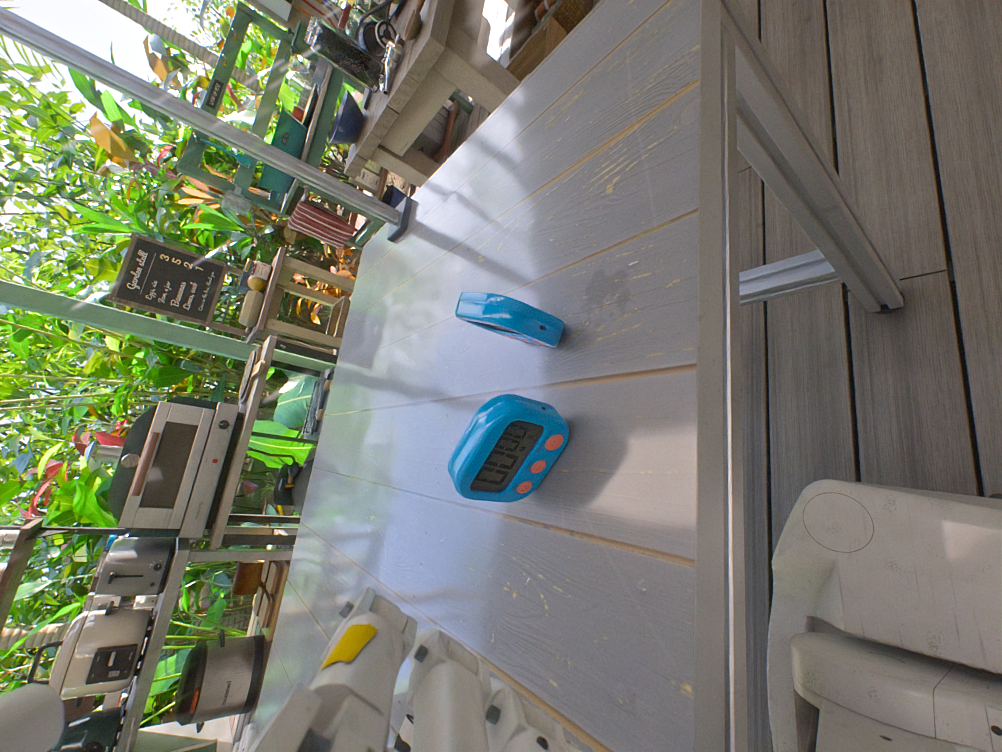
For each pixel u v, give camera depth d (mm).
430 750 62
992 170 711
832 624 468
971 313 688
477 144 536
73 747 1338
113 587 1430
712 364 234
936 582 399
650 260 266
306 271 2004
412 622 91
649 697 200
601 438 262
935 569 402
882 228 813
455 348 446
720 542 216
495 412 246
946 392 689
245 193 2189
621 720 208
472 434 253
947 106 780
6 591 1451
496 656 287
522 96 468
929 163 780
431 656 89
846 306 846
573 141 367
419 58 847
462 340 438
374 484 528
